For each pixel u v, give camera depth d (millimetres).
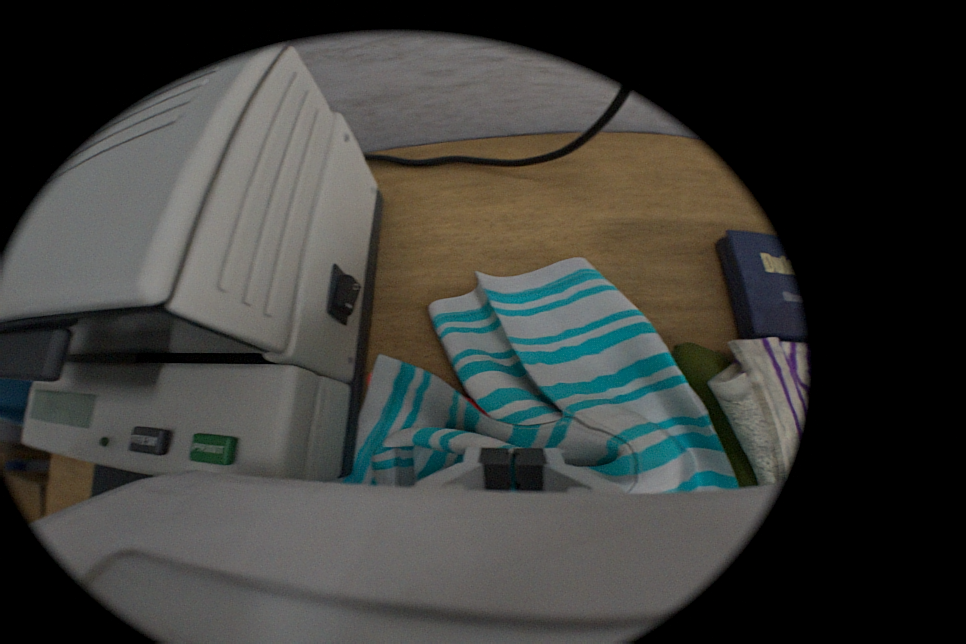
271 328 128
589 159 234
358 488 83
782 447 118
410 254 247
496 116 252
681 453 138
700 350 153
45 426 175
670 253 203
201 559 57
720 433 144
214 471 140
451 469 105
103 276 84
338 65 211
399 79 223
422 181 263
